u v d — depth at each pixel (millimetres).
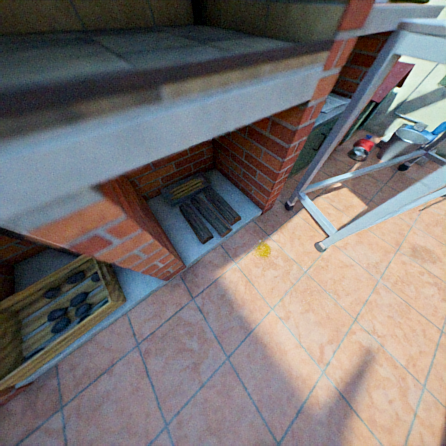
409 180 1264
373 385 589
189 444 503
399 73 1119
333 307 734
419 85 1294
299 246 910
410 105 1394
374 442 513
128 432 515
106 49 317
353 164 1371
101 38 374
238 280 795
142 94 191
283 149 601
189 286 775
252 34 467
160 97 205
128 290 706
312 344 655
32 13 375
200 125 268
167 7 503
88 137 184
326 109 976
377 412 550
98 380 582
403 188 1209
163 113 218
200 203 934
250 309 723
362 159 1384
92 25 439
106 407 545
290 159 656
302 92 387
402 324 701
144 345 642
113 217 287
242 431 521
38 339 596
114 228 306
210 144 1024
